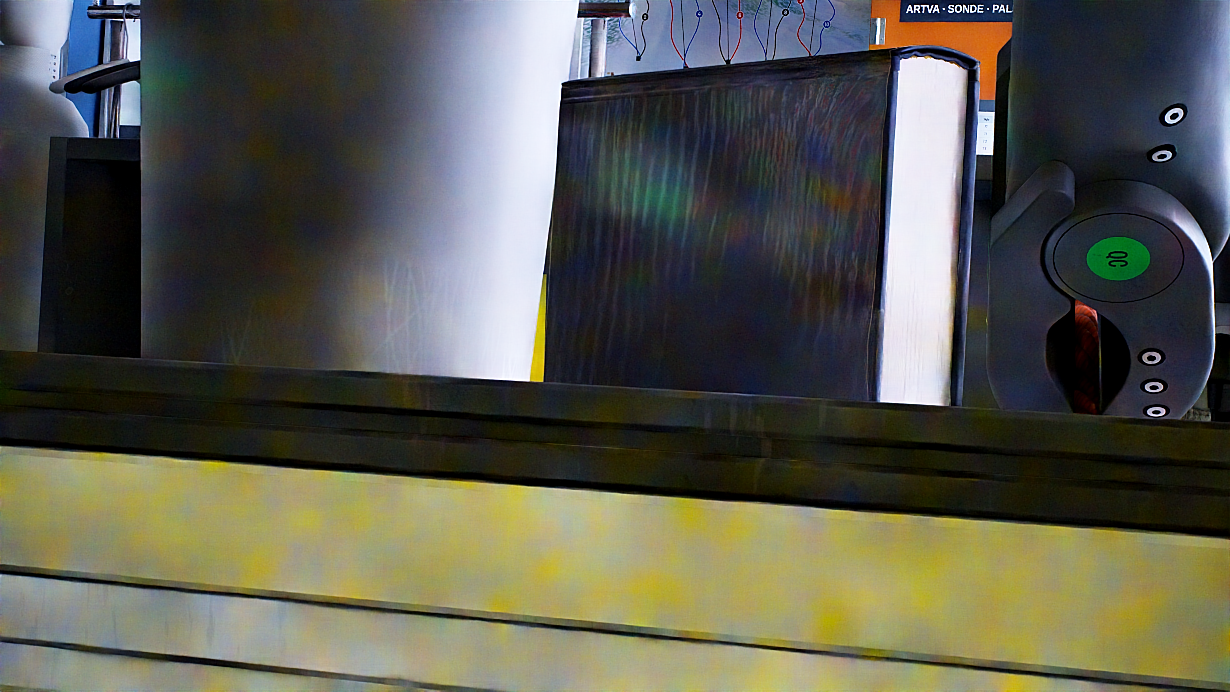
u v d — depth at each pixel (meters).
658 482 0.614
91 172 2.776
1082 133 0.876
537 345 2.747
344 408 0.648
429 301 1.290
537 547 0.612
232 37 1.282
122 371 0.672
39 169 5.644
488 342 1.315
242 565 0.642
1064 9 0.847
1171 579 0.555
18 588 0.680
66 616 0.674
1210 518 0.564
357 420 0.649
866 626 0.580
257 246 1.284
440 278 1.291
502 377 1.328
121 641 0.667
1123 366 0.943
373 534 0.628
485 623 0.628
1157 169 0.884
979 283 2.559
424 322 1.291
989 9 6.990
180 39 1.306
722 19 7.795
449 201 1.287
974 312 2.560
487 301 1.310
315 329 1.282
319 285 1.279
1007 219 0.894
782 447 0.606
